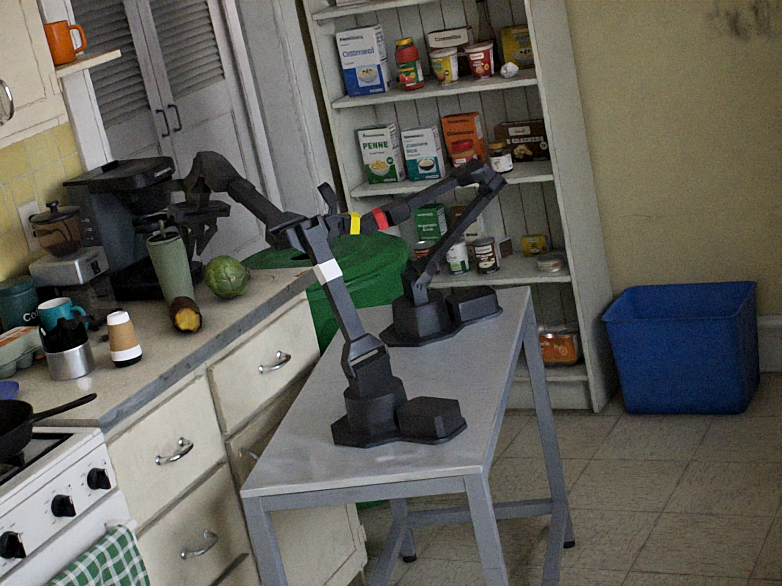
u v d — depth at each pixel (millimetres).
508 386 2940
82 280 3138
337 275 2734
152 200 3272
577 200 4318
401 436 2687
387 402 2711
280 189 4566
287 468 2675
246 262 4192
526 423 4459
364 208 4630
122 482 2697
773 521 3548
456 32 4396
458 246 4506
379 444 2687
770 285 4355
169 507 2847
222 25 6447
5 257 3257
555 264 4366
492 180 3194
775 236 4291
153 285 3297
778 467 3821
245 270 3191
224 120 6443
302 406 2975
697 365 4183
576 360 4484
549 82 4146
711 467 3903
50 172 3404
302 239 2724
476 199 3253
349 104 4430
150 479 2774
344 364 2718
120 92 5795
